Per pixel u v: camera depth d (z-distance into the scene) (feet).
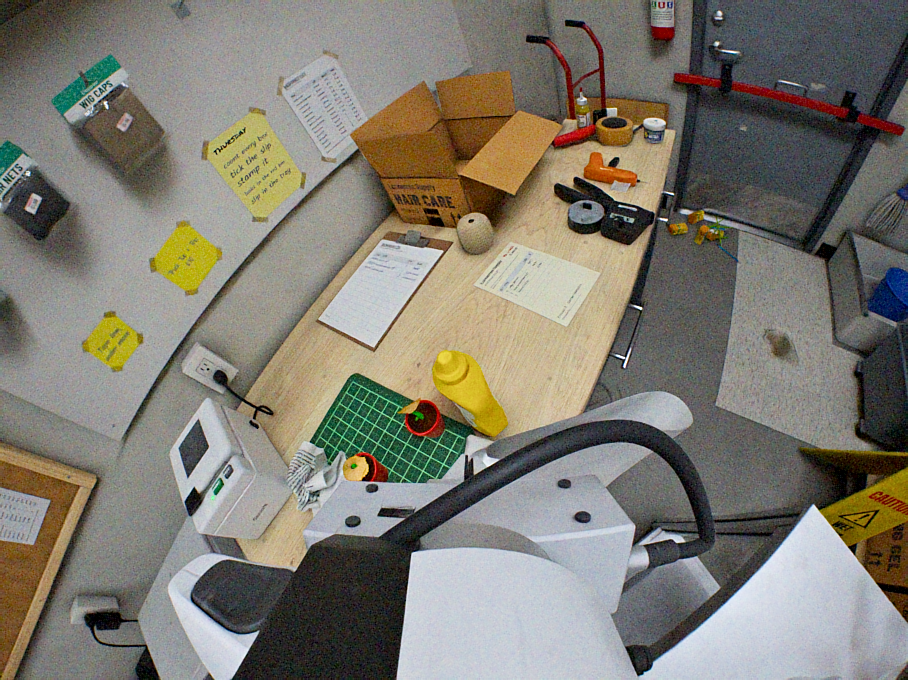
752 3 2.066
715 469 3.300
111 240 1.200
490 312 1.981
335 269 2.735
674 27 2.807
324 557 0.214
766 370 3.606
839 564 0.686
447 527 0.310
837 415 2.849
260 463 1.566
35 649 0.819
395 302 2.264
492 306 2.000
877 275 3.186
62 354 1.089
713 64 3.110
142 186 1.249
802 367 3.383
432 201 2.358
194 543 1.650
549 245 2.126
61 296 1.028
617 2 3.047
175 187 1.415
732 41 2.653
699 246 5.032
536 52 3.948
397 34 2.138
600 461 0.972
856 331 2.909
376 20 1.927
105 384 1.352
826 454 2.435
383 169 2.280
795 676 0.543
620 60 3.840
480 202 2.300
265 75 1.543
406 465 1.623
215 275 1.833
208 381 1.935
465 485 0.276
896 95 1.527
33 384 0.953
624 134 2.420
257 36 1.361
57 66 0.614
